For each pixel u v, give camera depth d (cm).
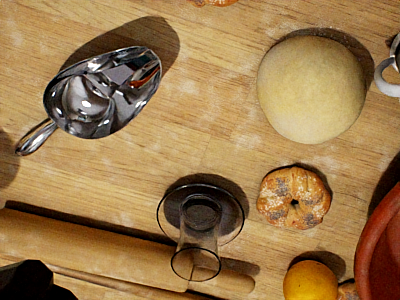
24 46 51.1
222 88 52.5
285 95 45.3
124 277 63.1
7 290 6.7
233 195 61.2
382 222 50.0
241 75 51.4
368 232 51.6
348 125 46.9
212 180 60.0
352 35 48.1
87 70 50.7
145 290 70.0
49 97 51.8
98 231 63.9
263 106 49.1
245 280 65.5
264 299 72.8
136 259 62.4
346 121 46.2
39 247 61.2
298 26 47.9
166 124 55.7
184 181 60.4
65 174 61.1
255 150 57.0
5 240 60.8
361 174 58.0
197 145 57.1
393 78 50.5
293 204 60.5
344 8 46.6
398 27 47.3
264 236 65.1
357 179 58.5
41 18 49.2
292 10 47.0
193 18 48.1
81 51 51.0
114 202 63.3
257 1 46.7
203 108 54.1
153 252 63.3
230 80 51.9
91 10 48.4
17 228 61.2
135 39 49.9
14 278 6.8
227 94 52.9
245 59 50.3
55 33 50.0
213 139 56.5
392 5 46.1
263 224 63.8
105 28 49.4
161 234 66.2
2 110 56.1
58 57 51.6
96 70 50.4
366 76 50.5
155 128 56.1
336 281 63.4
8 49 51.5
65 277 72.9
